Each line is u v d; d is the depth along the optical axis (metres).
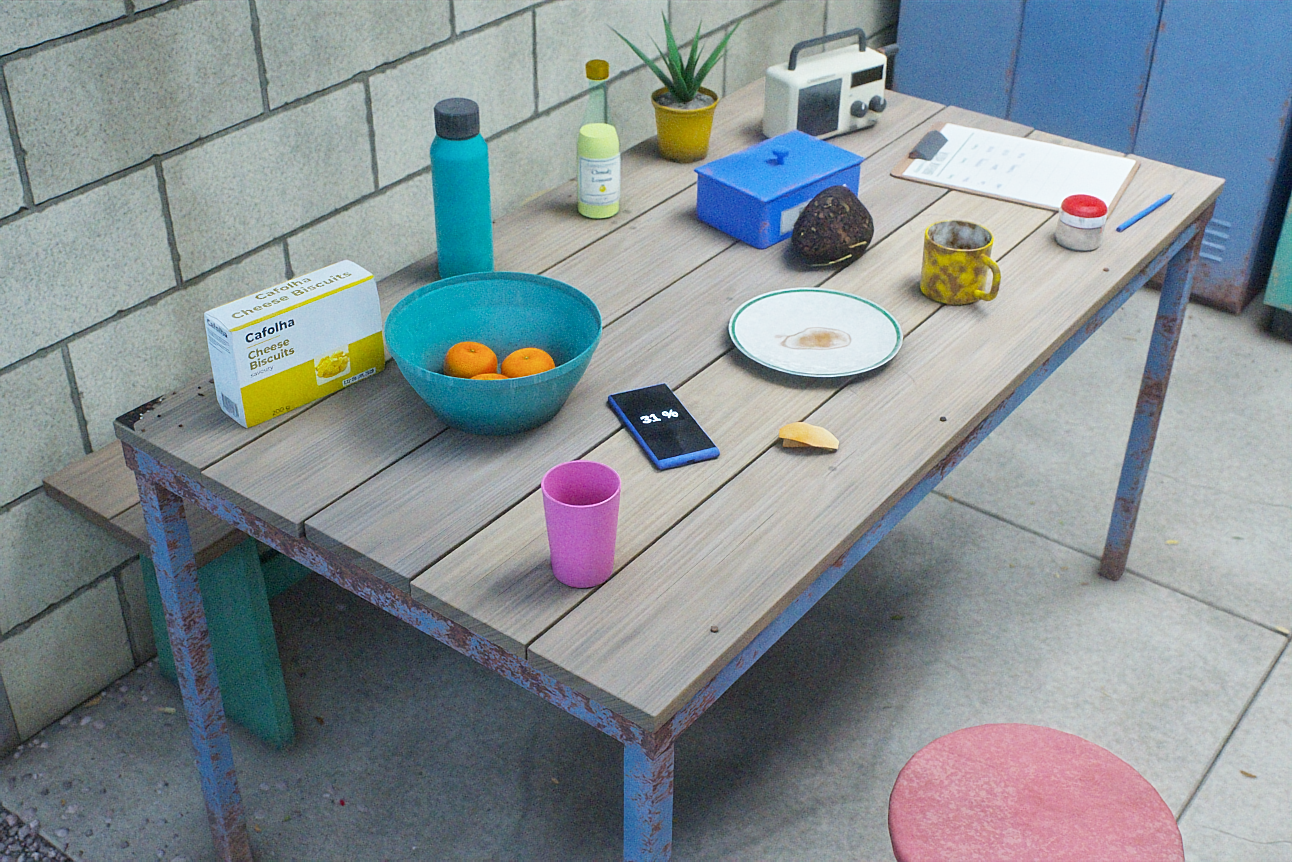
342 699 2.442
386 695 2.450
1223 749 2.383
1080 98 3.441
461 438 1.729
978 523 2.834
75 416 2.216
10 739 2.325
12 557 2.214
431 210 2.676
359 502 1.630
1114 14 3.310
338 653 2.528
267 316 1.696
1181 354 3.329
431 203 2.670
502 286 1.841
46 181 2.044
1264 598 2.671
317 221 2.466
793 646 2.555
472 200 1.946
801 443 1.709
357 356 1.803
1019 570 2.725
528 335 1.847
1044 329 1.941
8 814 2.249
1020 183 2.276
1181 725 2.418
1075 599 2.662
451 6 2.541
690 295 2.001
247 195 2.330
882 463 1.700
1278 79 3.166
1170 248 2.212
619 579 1.532
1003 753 1.733
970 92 3.597
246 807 2.258
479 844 2.207
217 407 1.774
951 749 1.736
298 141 2.375
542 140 2.856
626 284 2.024
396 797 2.277
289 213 2.412
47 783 2.292
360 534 1.586
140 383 2.291
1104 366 3.285
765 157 2.170
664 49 3.068
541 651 1.445
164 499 1.795
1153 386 2.483
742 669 1.508
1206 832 2.243
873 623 2.605
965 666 2.521
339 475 1.670
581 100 2.909
